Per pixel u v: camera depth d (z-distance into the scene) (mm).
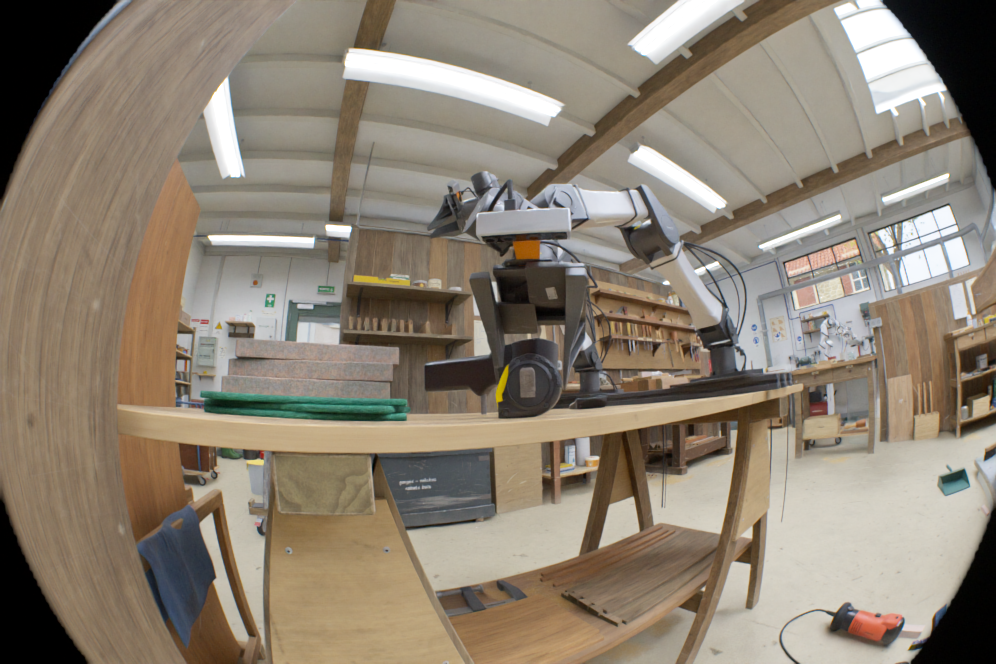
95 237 62
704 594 494
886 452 1233
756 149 2290
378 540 255
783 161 2218
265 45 1167
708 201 3007
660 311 3699
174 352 512
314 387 347
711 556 626
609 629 449
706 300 612
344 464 201
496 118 2388
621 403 825
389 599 245
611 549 818
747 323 5013
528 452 2260
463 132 2513
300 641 193
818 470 1588
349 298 2281
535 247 339
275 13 143
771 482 1723
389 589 247
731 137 2238
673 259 568
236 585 488
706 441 2970
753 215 3232
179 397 2535
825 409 3279
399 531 274
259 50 1186
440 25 1411
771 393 515
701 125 2194
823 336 3068
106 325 83
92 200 52
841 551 606
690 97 1898
